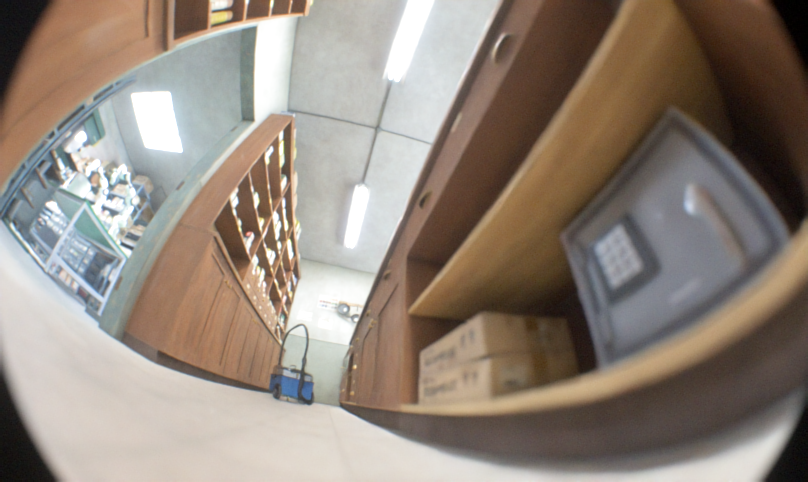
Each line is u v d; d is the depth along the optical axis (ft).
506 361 1.356
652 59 0.580
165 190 11.088
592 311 1.102
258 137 6.001
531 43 1.260
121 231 7.419
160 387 0.975
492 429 1.081
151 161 9.156
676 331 0.577
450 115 2.407
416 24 5.849
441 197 2.478
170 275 3.019
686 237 0.626
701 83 0.517
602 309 1.046
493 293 2.360
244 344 6.028
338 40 6.380
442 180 2.452
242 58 4.454
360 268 17.289
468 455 1.053
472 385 1.383
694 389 0.266
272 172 7.593
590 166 1.152
